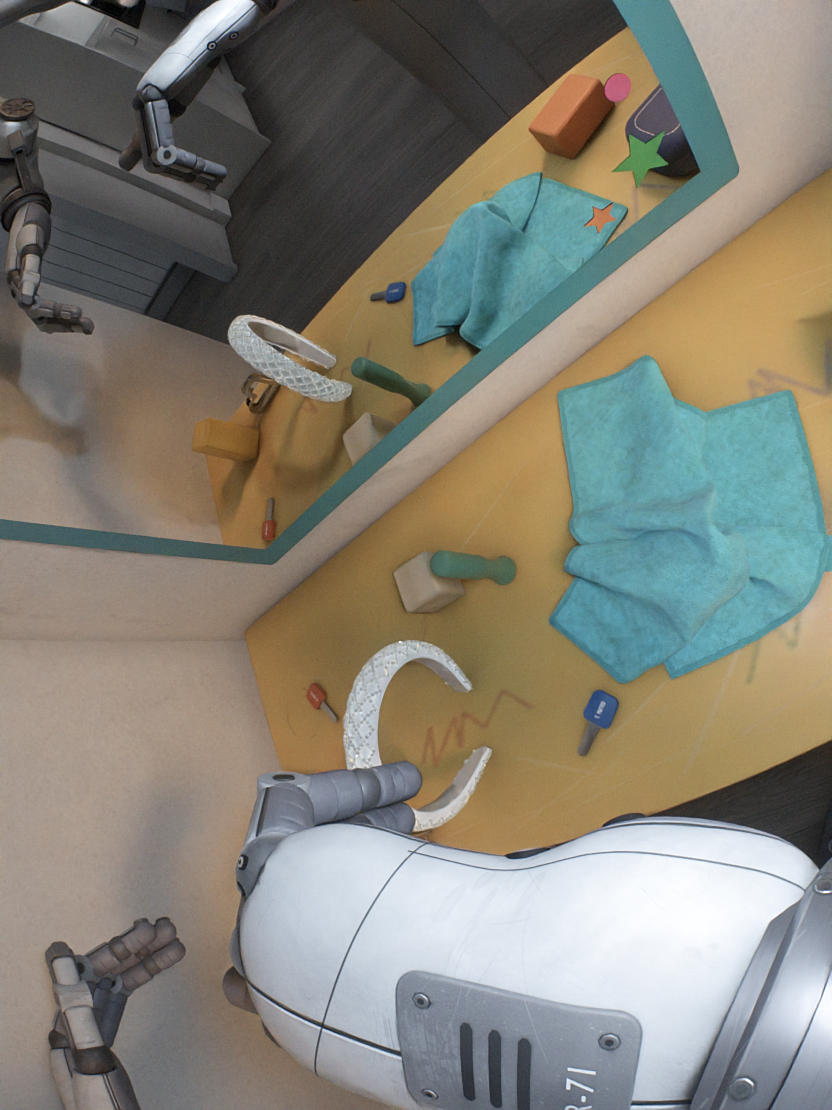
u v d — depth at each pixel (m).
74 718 0.501
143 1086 0.317
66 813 0.441
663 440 0.348
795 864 0.061
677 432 0.338
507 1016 0.063
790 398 0.307
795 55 0.191
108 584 0.473
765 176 0.285
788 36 0.178
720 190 0.292
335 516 0.518
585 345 0.411
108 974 0.239
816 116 0.236
